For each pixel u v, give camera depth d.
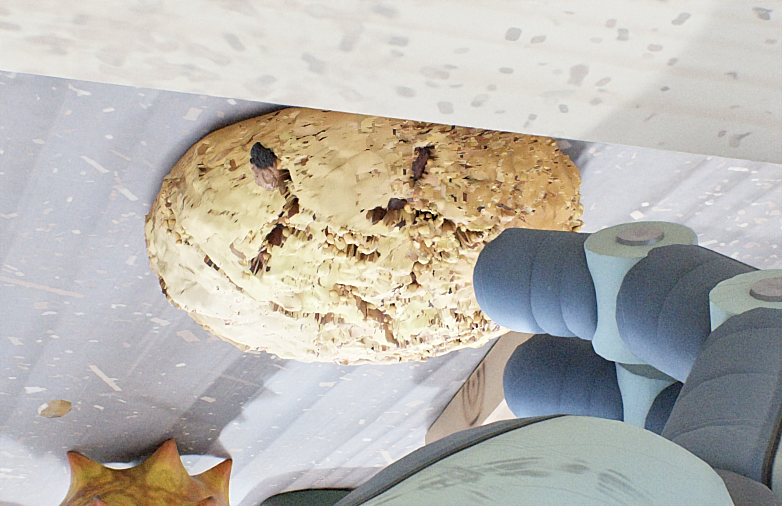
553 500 0.097
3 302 0.280
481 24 0.121
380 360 0.262
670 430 0.121
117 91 0.210
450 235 0.219
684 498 0.101
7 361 0.310
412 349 0.247
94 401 0.339
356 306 0.228
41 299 0.280
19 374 0.318
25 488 0.405
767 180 0.255
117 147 0.225
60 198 0.240
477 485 0.097
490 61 0.126
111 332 0.299
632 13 0.121
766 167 0.250
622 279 0.158
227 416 0.358
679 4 0.120
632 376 0.169
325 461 0.404
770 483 0.111
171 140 0.225
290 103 0.131
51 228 0.251
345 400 0.354
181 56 0.122
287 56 0.123
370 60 0.125
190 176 0.221
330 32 0.120
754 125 0.142
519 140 0.221
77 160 0.228
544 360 0.177
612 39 0.125
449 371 0.339
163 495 0.363
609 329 0.161
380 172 0.211
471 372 0.341
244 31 0.119
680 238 0.160
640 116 0.138
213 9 0.116
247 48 0.121
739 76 0.132
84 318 0.290
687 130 0.142
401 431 0.382
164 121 0.219
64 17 0.115
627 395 0.170
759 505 0.107
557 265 0.164
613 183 0.251
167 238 0.231
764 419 0.117
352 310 0.230
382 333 0.238
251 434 0.374
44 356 0.309
